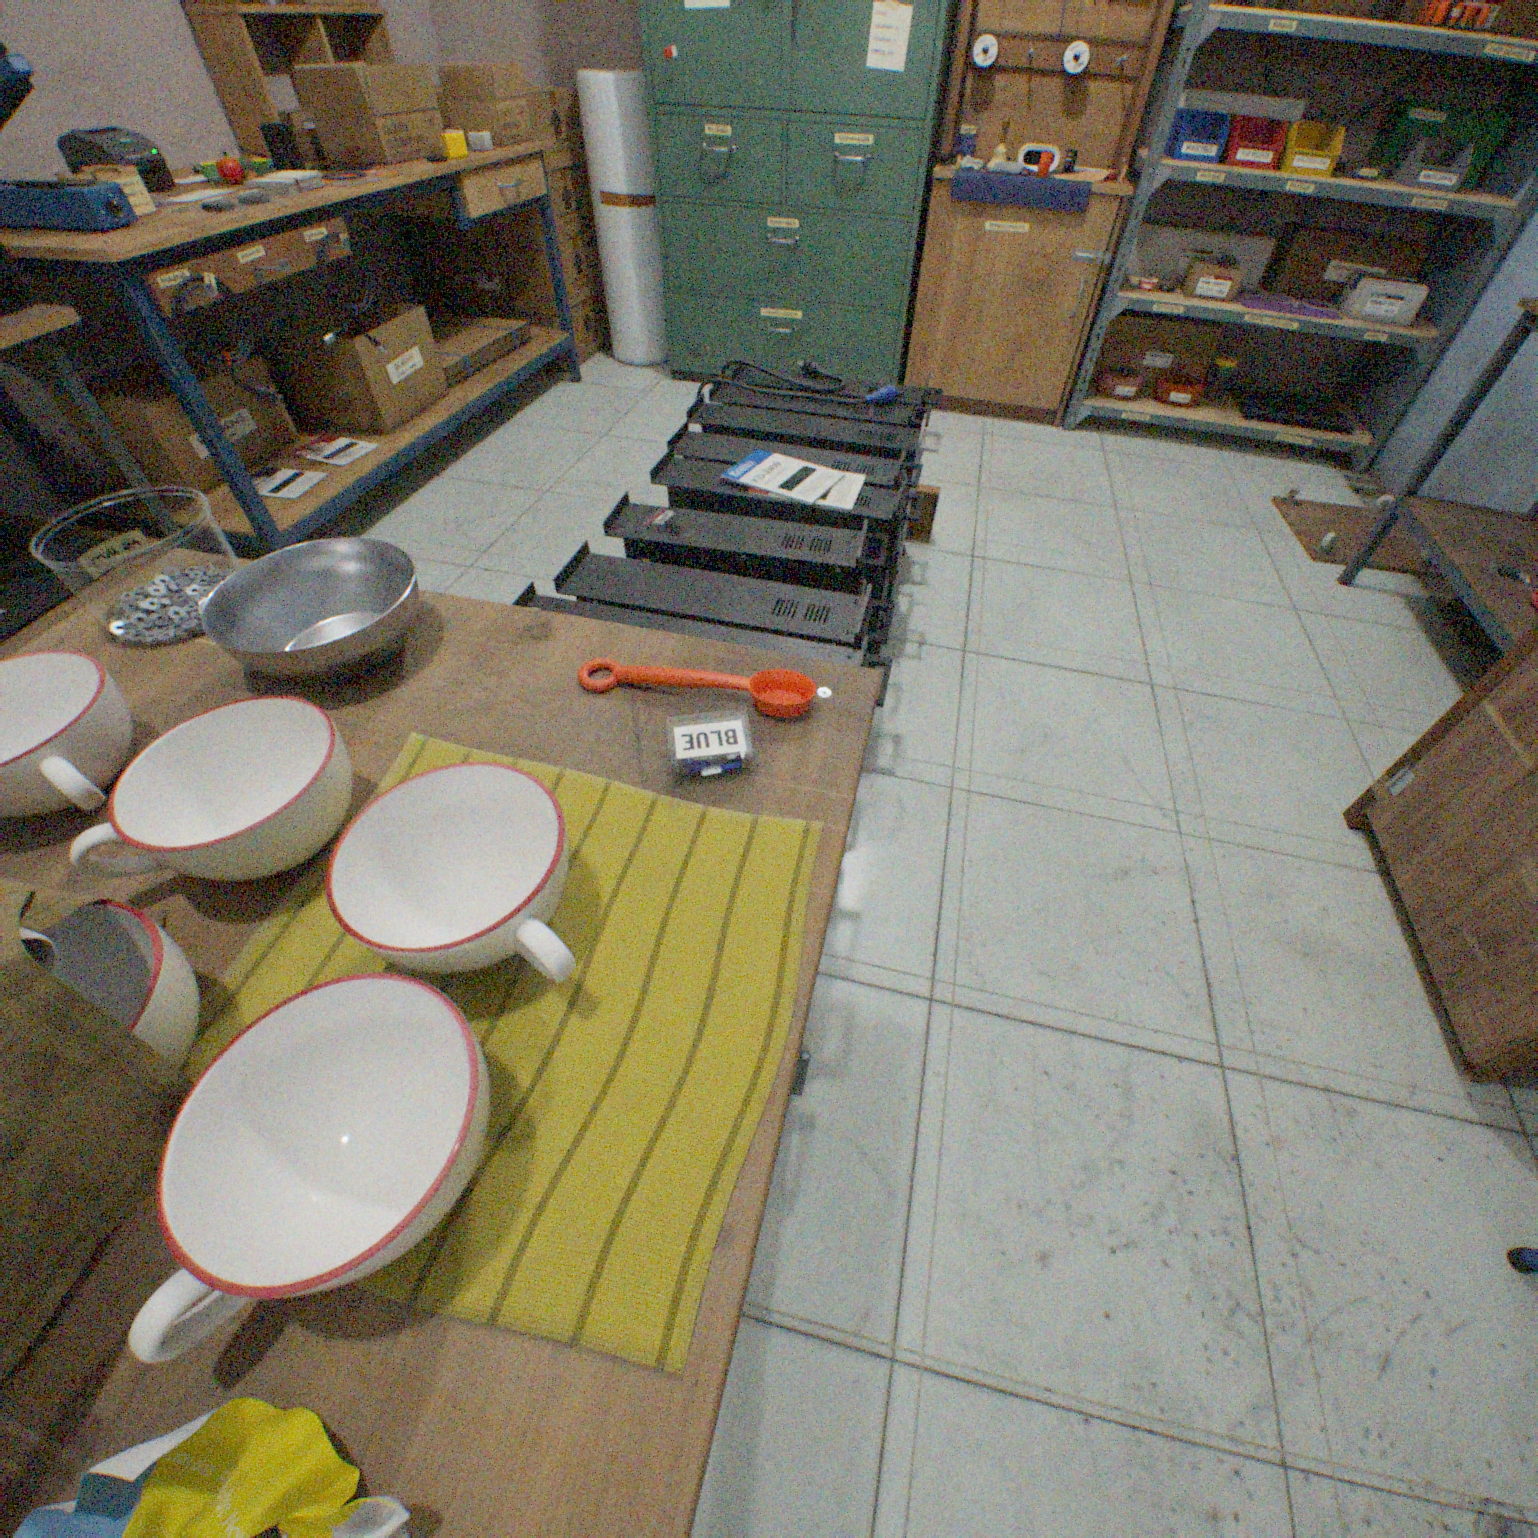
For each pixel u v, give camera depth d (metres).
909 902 1.313
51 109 1.639
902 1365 0.852
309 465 2.020
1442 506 1.873
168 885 0.356
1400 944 1.277
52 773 0.339
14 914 0.193
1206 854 1.408
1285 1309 0.896
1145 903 1.325
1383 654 1.896
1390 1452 0.795
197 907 0.348
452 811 0.351
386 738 0.433
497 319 2.788
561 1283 0.248
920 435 1.571
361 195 1.742
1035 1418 0.819
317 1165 0.262
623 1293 0.247
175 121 1.918
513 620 0.519
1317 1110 1.071
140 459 1.812
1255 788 1.537
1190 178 2.208
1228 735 1.651
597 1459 0.218
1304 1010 1.185
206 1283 0.198
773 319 2.828
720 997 0.325
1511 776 1.085
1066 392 2.791
